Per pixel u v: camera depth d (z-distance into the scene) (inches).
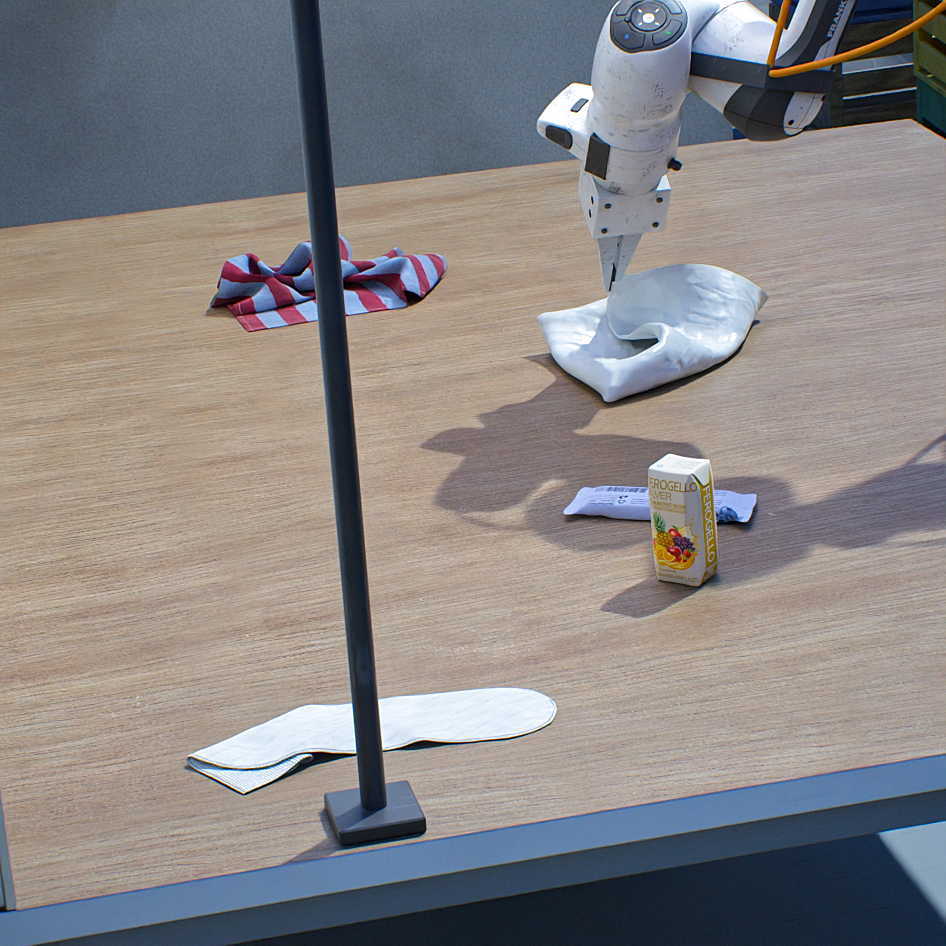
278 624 87.43
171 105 163.70
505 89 167.50
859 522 92.28
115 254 127.26
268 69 164.12
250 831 74.83
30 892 72.48
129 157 164.28
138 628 87.81
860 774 76.19
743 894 117.21
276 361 111.57
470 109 167.49
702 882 118.35
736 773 76.22
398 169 167.89
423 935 115.68
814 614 85.66
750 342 110.17
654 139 100.09
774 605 86.47
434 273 119.46
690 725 79.10
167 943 73.48
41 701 83.24
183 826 75.33
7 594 91.02
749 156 136.48
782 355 108.47
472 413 104.46
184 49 162.69
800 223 125.18
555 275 120.11
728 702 80.33
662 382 105.27
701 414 102.84
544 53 167.21
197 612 88.69
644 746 78.06
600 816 74.75
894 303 113.65
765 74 97.39
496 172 136.60
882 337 109.75
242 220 131.31
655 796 75.26
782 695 80.54
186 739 80.25
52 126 162.70
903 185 129.94
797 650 83.32
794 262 119.74
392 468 99.59
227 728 80.75
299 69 67.14
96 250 128.06
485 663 83.80
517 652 84.39
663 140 100.33
